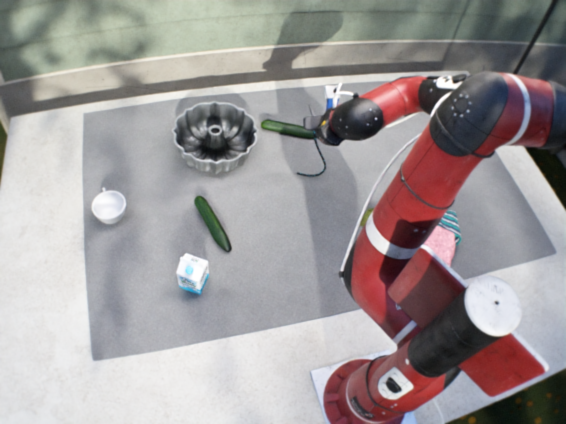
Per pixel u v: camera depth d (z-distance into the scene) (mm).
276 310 1140
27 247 1148
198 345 1064
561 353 1147
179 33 1577
